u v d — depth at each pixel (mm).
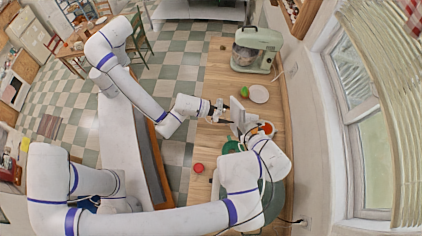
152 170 1441
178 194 1639
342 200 436
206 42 2573
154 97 2136
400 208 158
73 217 224
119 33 616
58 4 1733
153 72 2317
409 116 193
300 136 815
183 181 1699
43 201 193
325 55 688
